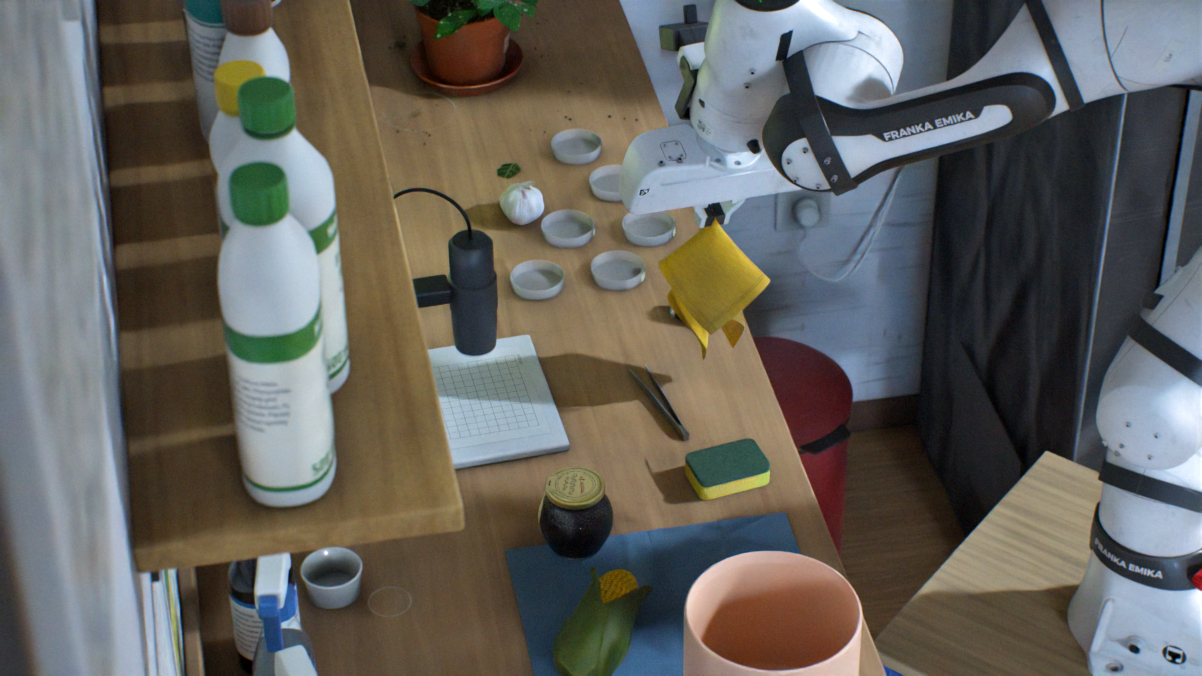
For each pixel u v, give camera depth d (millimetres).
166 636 1877
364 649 2322
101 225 1675
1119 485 2428
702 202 2445
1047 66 2148
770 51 2263
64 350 885
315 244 1549
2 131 738
